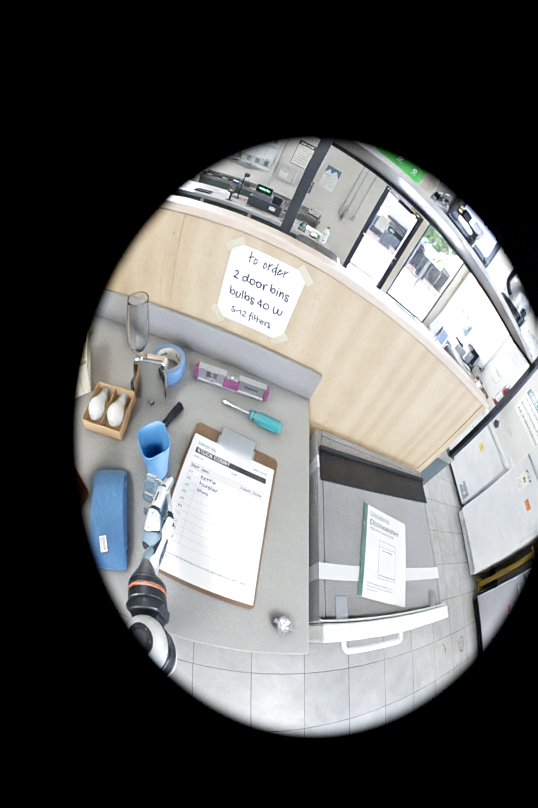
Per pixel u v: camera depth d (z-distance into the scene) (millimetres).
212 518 455
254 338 661
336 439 898
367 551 711
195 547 407
